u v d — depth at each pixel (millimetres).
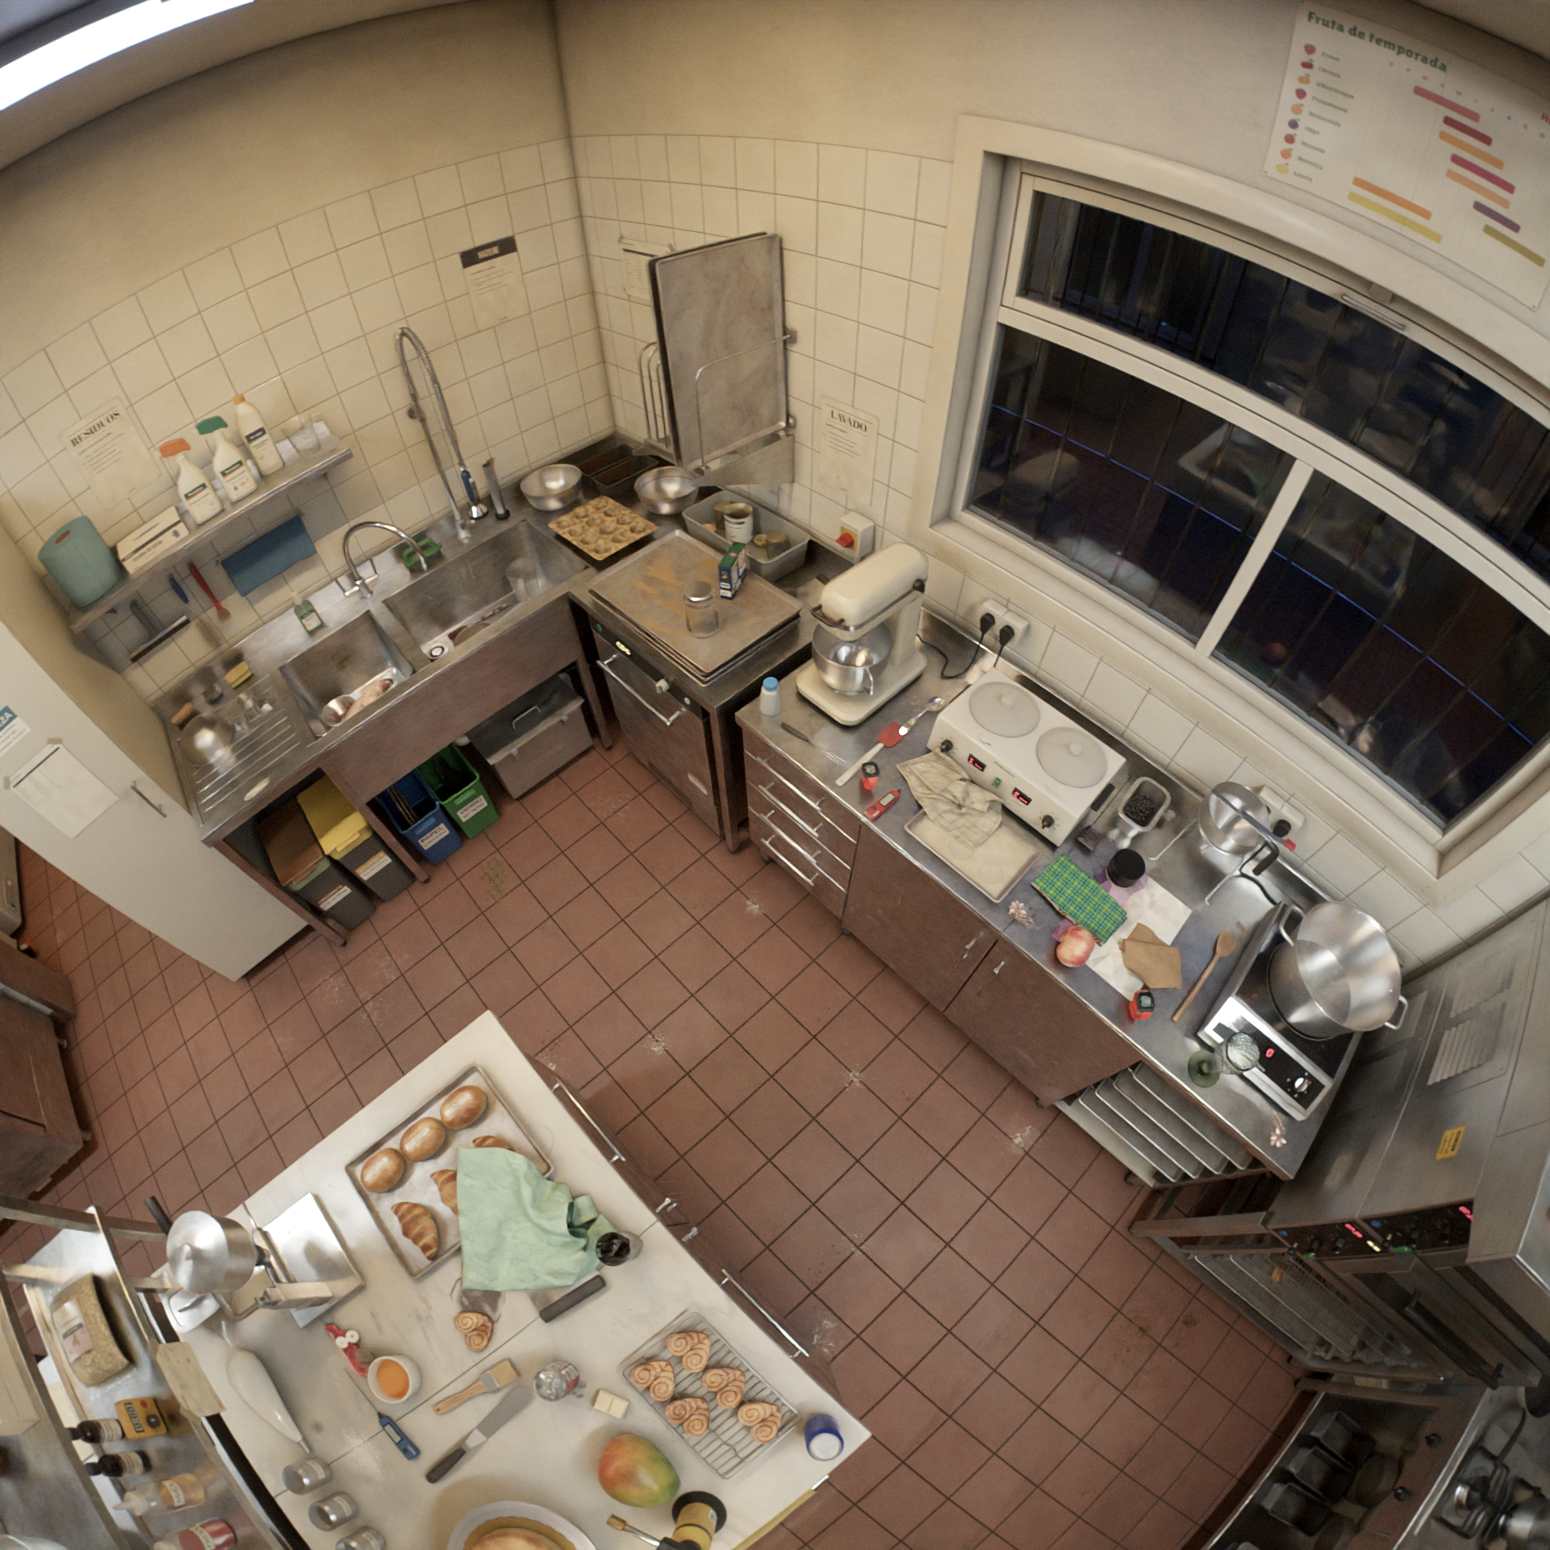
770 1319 1213
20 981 1972
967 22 843
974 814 1721
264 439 1674
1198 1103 1319
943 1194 1989
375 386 1933
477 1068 1390
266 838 2232
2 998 1858
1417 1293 848
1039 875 1622
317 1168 1255
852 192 1312
